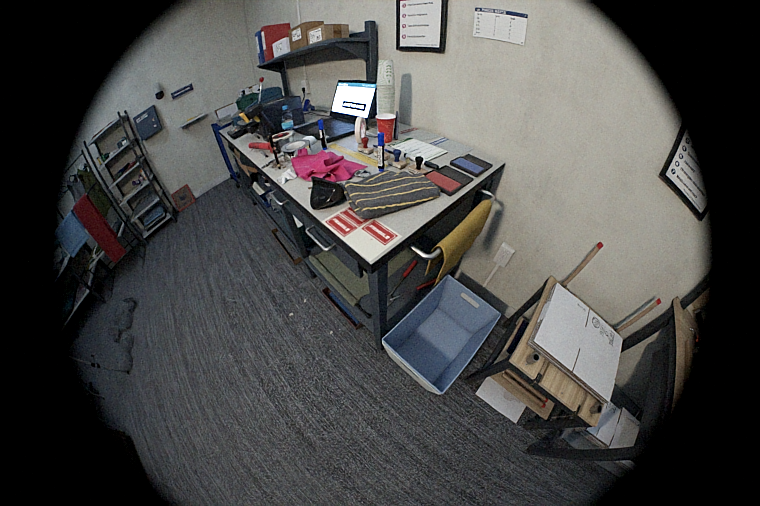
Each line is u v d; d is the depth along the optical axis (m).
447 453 0.745
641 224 0.390
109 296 1.170
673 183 0.214
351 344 1.140
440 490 0.611
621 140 0.334
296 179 0.632
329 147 0.787
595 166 0.462
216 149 2.095
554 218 0.701
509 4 0.295
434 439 0.801
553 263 0.800
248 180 1.920
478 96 0.647
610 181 0.439
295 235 1.098
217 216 1.908
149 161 1.434
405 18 0.553
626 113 0.269
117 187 1.175
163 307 1.199
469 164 0.664
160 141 1.429
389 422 0.869
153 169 1.530
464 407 0.896
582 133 0.440
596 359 0.488
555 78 0.394
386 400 0.944
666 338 0.345
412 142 0.789
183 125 1.466
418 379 0.871
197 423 0.725
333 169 0.622
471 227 0.565
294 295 1.334
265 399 0.907
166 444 0.550
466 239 0.573
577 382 0.478
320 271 1.182
